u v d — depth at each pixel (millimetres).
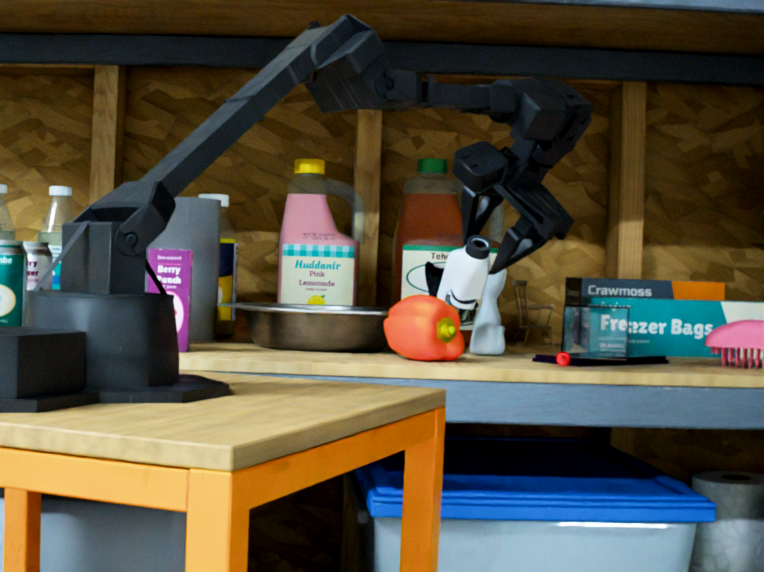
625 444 1954
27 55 1966
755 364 1546
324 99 1253
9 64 2023
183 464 793
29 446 841
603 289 1788
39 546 1389
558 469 1623
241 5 1712
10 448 853
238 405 1008
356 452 985
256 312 1591
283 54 1205
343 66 1189
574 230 2049
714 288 1782
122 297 1035
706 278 2034
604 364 1467
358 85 1200
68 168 2105
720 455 2031
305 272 1791
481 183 1370
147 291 1650
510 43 1912
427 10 1694
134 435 815
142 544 1434
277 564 2080
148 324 1045
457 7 1665
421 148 2066
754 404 1365
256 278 2084
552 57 1912
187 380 1108
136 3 1721
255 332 1611
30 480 842
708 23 1673
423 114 2066
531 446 1837
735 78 1892
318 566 2075
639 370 1410
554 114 1327
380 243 2070
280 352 1544
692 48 1867
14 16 1837
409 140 2067
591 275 2047
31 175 2109
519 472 1594
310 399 1071
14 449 850
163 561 1434
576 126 1386
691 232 2035
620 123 1964
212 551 784
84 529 1439
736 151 2030
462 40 1907
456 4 1646
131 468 810
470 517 1396
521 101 1329
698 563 1761
